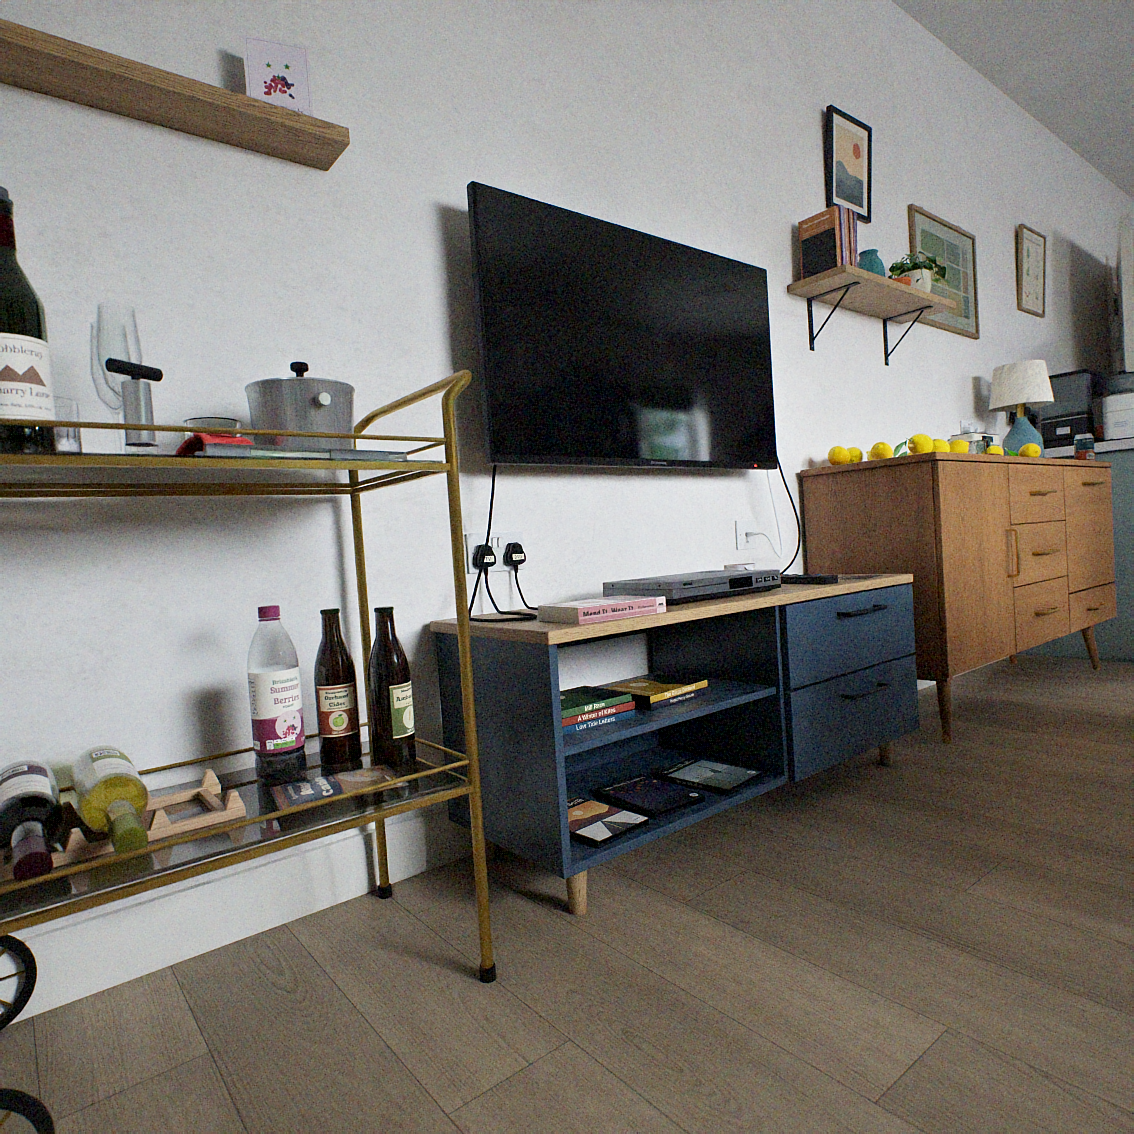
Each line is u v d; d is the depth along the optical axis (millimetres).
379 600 1413
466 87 1552
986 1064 841
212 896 1206
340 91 1379
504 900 1309
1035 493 2368
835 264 2166
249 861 1257
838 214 2172
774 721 1566
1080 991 958
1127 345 3519
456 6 1540
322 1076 893
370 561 1402
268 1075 901
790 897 1253
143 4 1176
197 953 1191
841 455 2219
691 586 1468
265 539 1282
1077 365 3911
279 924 1272
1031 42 2997
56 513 1094
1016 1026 901
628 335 1693
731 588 1546
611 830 1288
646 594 1492
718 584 1521
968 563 2051
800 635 1567
